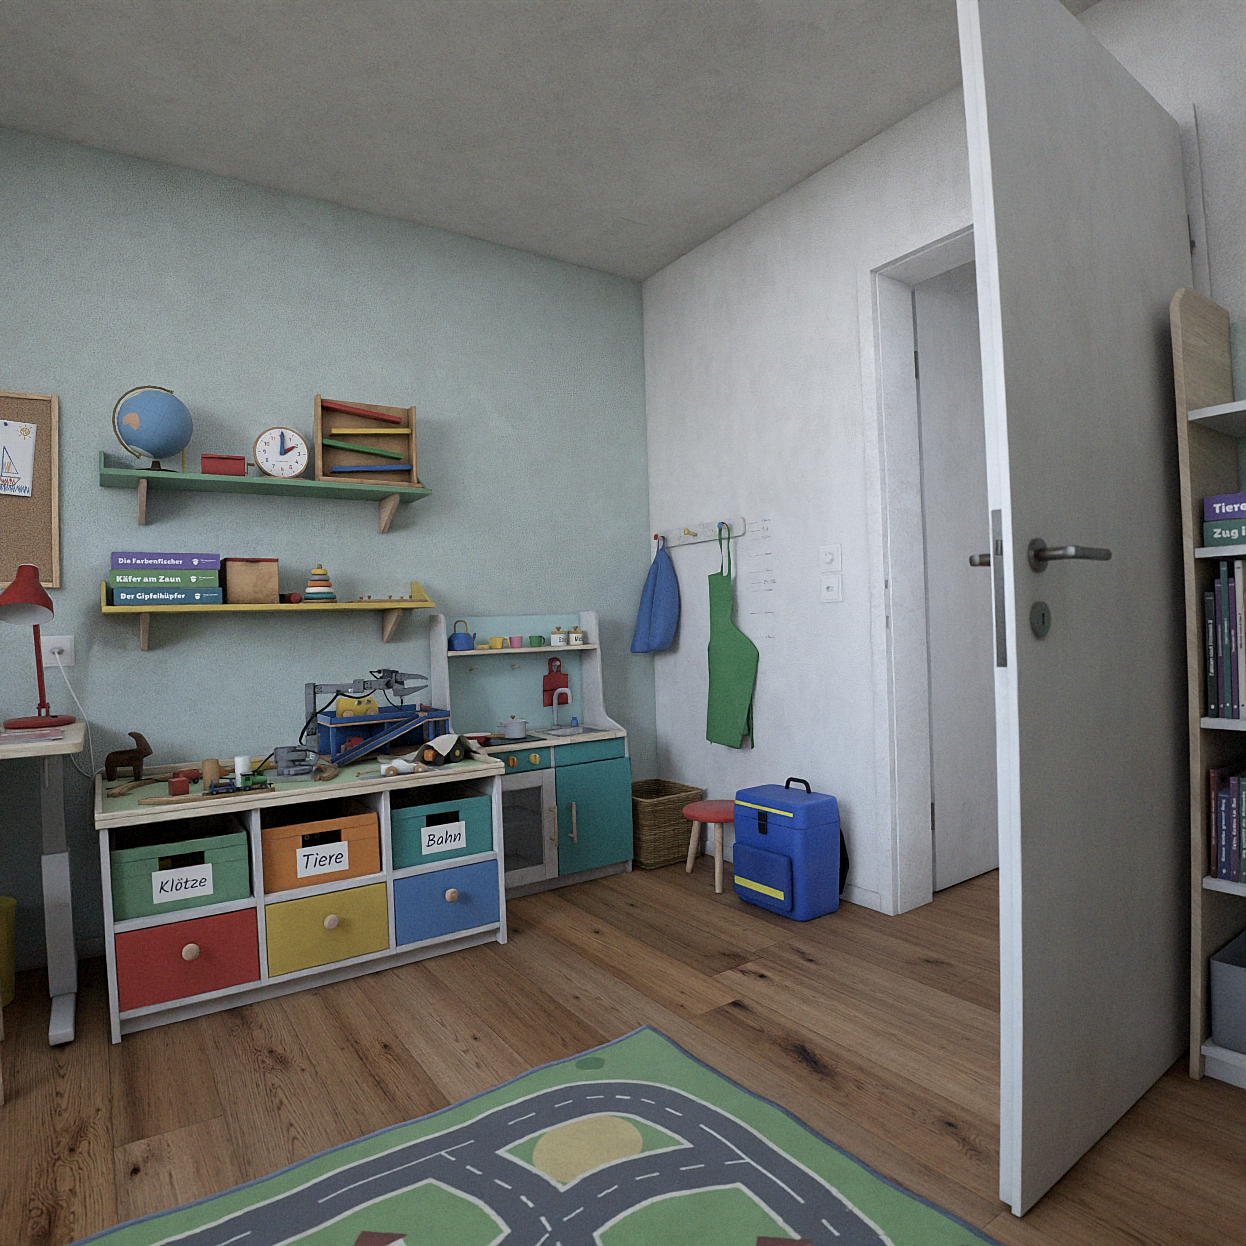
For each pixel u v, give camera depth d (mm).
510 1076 1592
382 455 2638
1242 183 1603
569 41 1951
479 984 2024
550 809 2713
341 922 2029
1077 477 1276
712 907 2534
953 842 2631
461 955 2211
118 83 1997
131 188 2320
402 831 2156
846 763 2553
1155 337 1516
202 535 2424
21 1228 1146
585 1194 1233
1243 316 1617
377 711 2578
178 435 2229
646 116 2270
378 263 2760
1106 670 1325
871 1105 1449
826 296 2573
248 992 1927
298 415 2597
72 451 2228
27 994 1967
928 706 2589
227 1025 1817
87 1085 1555
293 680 2570
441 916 2185
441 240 2897
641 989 1972
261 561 2366
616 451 3322
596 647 3066
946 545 2644
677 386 3233
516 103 2190
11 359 2144
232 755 2458
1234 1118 1327
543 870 2703
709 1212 1184
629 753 3322
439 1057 1671
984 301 1174
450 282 2914
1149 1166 1226
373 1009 1895
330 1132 1411
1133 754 1388
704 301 3080
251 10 1785
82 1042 1729
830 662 2601
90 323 2257
